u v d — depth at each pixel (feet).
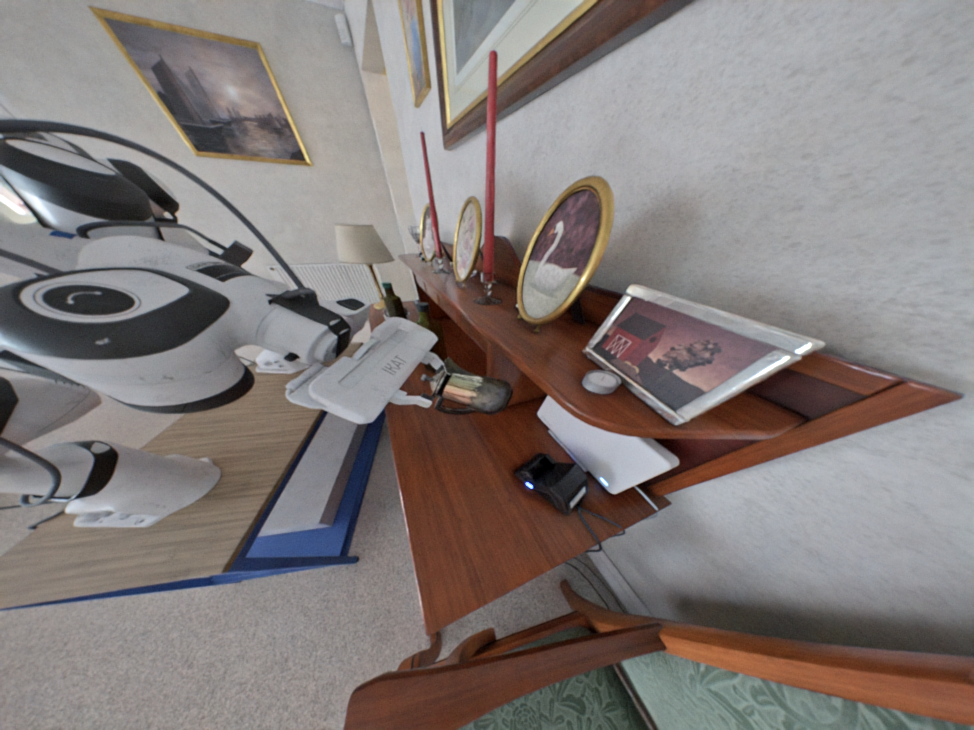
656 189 1.032
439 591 1.046
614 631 1.100
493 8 1.408
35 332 0.433
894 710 0.574
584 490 1.381
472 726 1.174
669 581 1.847
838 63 0.597
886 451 0.735
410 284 8.776
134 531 1.496
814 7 0.599
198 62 4.246
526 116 1.519
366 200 6.526
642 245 1.164
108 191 0.923
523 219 1.900
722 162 0.831
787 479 0.977
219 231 5.980
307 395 0.719
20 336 0.428
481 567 1.122
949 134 0.518
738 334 0.552
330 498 2.808
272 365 2.990
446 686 0.913
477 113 1.804
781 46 0.657
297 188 5.889
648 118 0.972
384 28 3.040
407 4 2.266
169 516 1.574
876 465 0.762
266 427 2.244
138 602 2.493
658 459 1.087
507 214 2.069
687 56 0.818
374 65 4.635
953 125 0.512
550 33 1.137
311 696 2.036
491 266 1.481
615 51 0.992
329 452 3.300
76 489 1.227
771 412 0.763
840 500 0.861
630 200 1.141
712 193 0.881
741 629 1.420
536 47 1.224
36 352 0.443
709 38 0.763
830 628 1.023
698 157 0.881
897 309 0.640
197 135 4.805
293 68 4.637
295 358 0.770
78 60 3.903
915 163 0.558
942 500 0.679
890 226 0.610
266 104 4.814
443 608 1.001
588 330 1.295
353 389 0.765
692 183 0.921
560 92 1.264
